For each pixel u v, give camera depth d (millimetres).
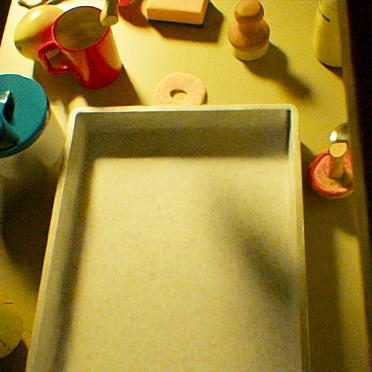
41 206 699
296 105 722
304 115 714
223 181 681
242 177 681
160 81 757
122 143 722
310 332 594
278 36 776
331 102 719
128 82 770
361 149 186
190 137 714
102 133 732
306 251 634
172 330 607
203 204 670
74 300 635
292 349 583
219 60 769
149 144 717
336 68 741
